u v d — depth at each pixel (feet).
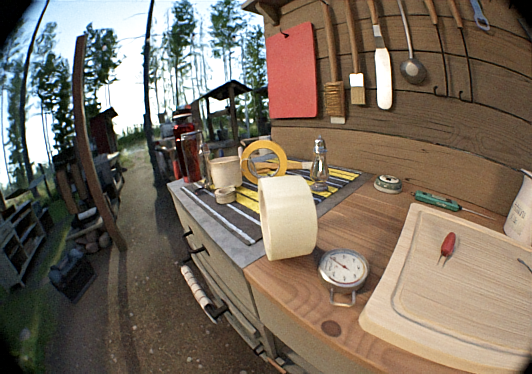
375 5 0.805
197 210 1.187
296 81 1.822
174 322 2.629
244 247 0.820
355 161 1.761
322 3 1.136
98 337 1.665
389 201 1.118
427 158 1.165
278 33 1.739
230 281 1.028
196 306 3.072
